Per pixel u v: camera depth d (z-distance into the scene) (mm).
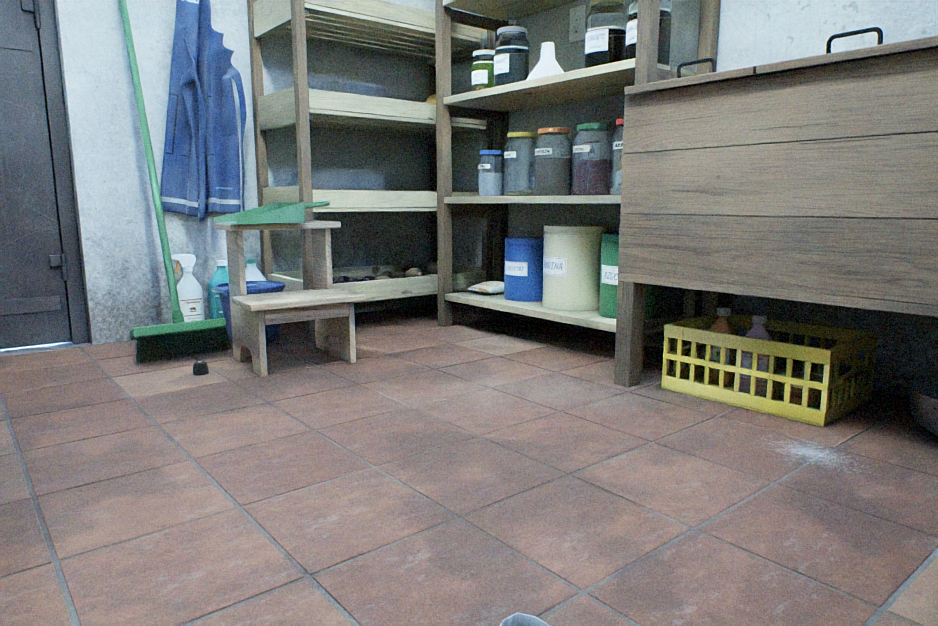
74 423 1418
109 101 2133
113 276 2209
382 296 2431
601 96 2198
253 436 1339
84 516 998
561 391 1658
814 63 1235
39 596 796
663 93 1515
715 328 1677
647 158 1568
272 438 1328
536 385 1712
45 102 2097
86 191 2125
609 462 1206
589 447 1279
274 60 2460
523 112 2526
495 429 1380
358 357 2021
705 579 832
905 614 761
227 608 775
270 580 829
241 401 1575
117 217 2193
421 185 2961
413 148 2907
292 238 2600
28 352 2089
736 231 1413
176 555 888
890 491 1085
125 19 2061
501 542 926
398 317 2723
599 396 1616
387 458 1224
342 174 2702
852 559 878
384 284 2427
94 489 1092
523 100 2289
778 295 1357
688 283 1519
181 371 1853
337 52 2617
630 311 1657
